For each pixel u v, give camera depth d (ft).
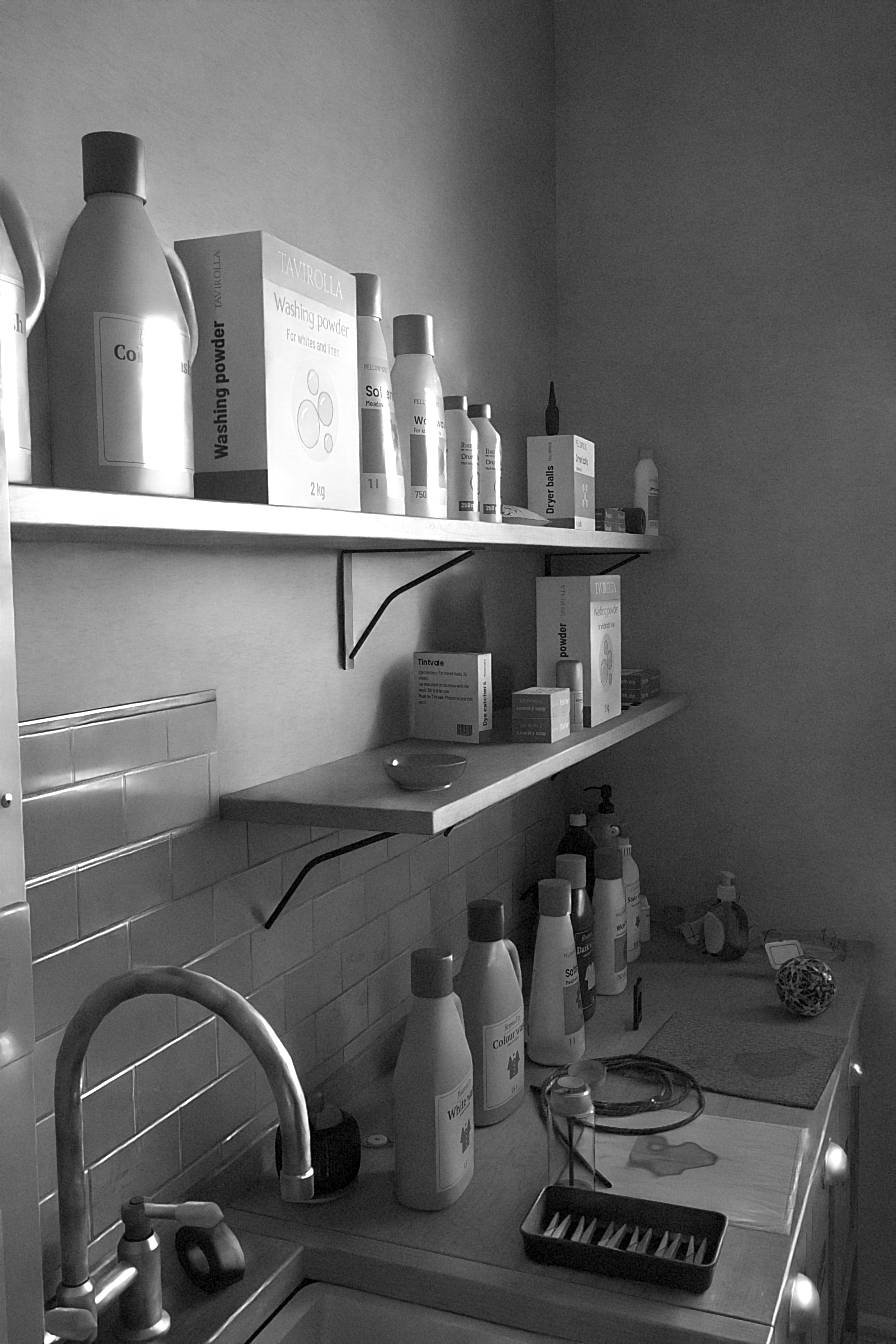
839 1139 5.965
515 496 7.576
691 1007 6.666
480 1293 4.124
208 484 3.647
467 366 6.830
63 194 3.799
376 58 5.745
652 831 8.288
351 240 5.545
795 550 7.786
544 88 7.957
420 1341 4.173
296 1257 4.326
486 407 5.358
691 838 8.188
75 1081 3.536
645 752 8.264
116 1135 4.067
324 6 5.284
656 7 7.858
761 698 7.939
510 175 7.407
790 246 7.656
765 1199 4.631
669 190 7.915
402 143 6.018
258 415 3.570
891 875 7.713
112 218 3.077
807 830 7.891
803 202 7.606
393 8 5.902
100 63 3.948
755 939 7.698
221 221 4.592
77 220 3.093
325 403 3.906
